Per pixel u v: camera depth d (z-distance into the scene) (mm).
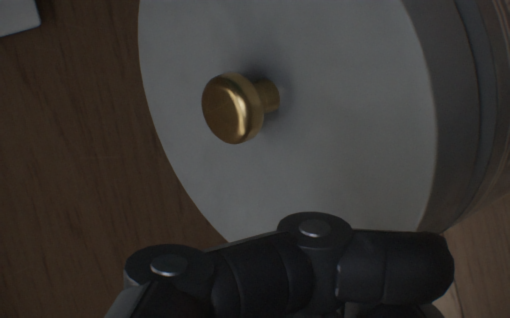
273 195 379
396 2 311
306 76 348
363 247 218
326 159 353
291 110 358
